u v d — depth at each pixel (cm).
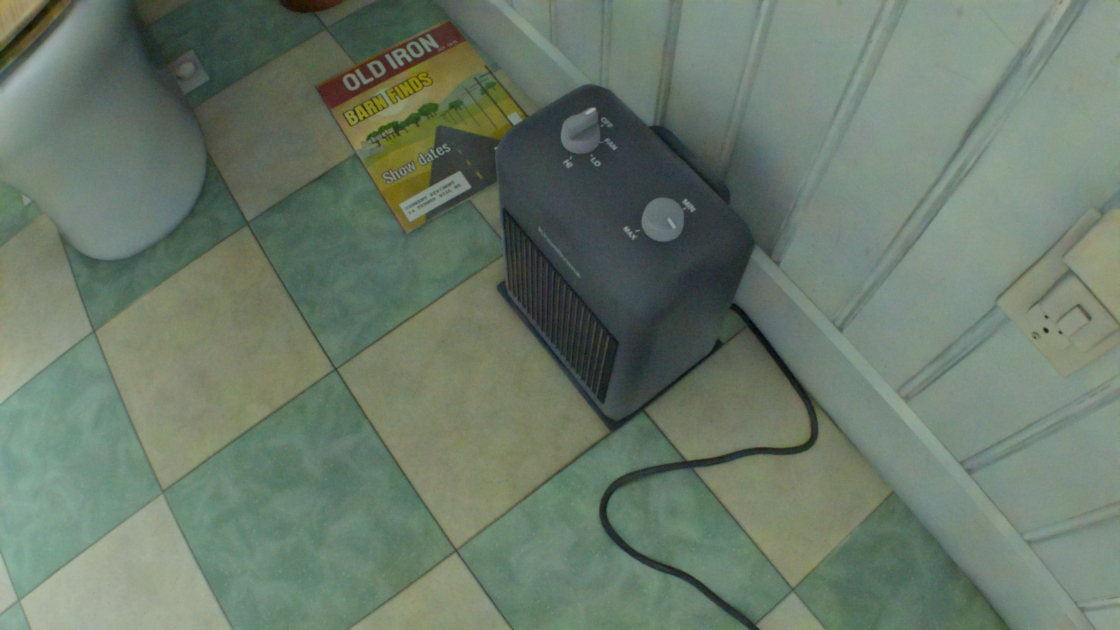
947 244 44.1
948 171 40.5
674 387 72.1
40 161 55.9
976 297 44.3
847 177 49.0
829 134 48.0
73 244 76.7
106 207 70.8
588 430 70.3
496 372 72.9
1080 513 45.1
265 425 70.6
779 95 50.1
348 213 81.1
